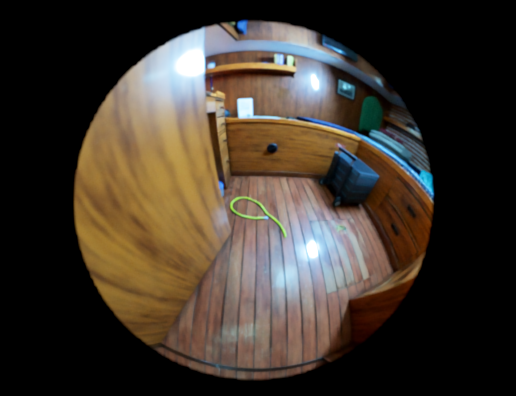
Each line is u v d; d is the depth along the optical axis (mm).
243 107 821
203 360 150
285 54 610
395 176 449
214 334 282
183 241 336
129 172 140
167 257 274
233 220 783
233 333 297
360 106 868
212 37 282
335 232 686
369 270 434
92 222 70
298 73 782
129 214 155
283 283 486
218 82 903
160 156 198
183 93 173
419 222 216
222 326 321
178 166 256
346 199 777
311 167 1088
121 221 137
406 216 344
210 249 515
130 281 141
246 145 971
